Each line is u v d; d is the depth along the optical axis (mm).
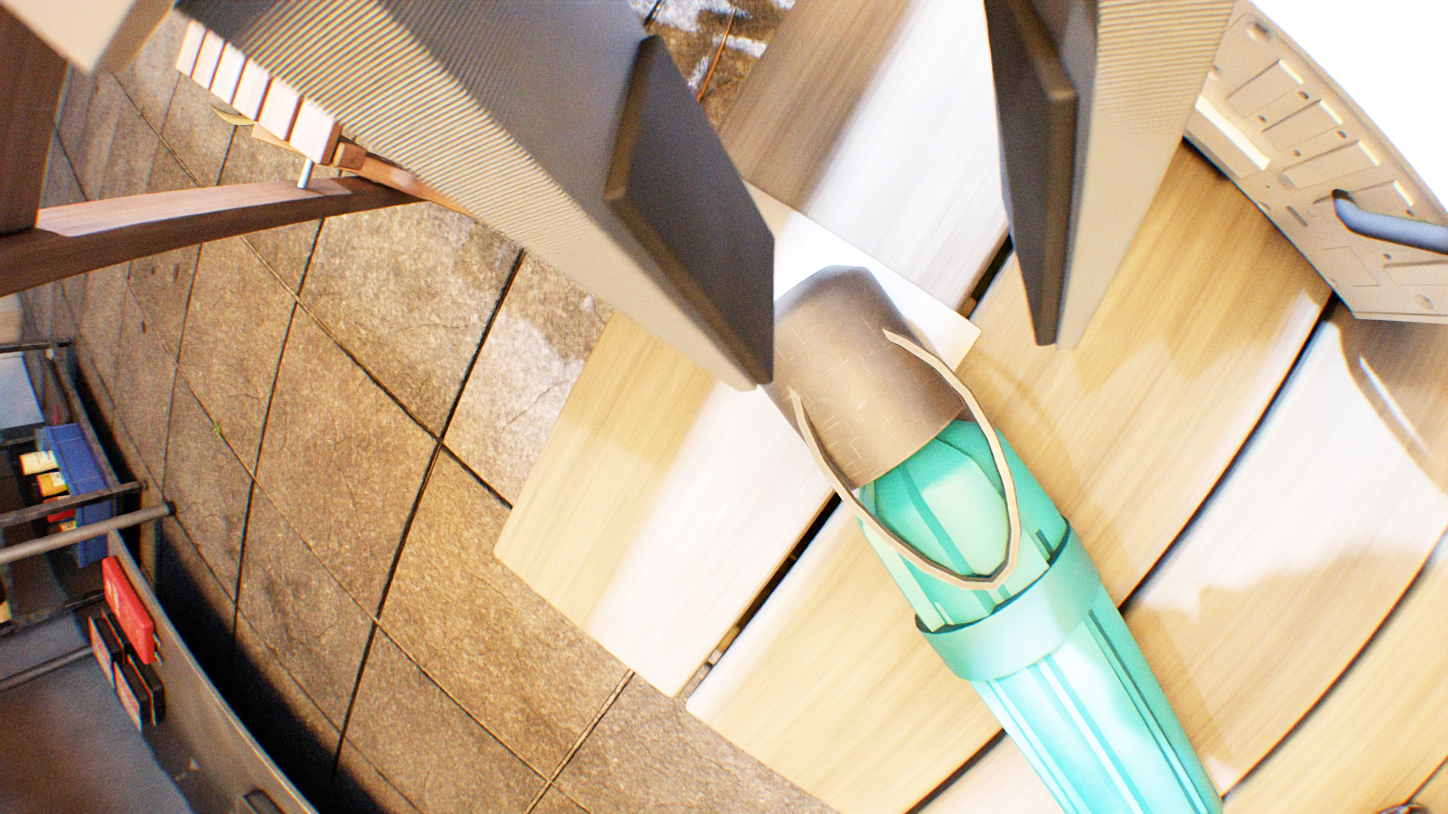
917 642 198
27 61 117
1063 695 136
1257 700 160
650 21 761
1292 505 154
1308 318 147
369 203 482
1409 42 72
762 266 69
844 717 210
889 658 202
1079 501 177
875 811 210
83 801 865
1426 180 76
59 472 1241
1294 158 114
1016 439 182
